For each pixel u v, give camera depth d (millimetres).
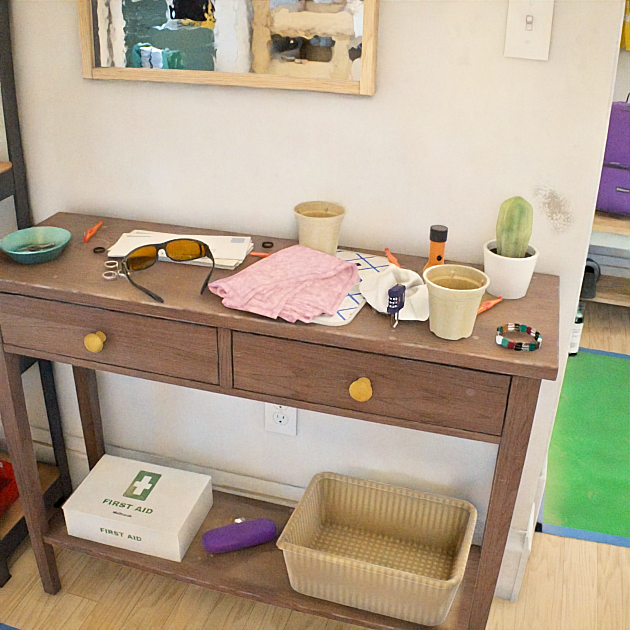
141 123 1445
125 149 1480
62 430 1876
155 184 1494
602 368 2599
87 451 1780
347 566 1371
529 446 1505
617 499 1984
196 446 1763
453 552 1555
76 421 1847
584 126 1212
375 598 1397
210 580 1493
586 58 1164
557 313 1183
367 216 1395
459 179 1315
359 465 1649
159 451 1806
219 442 1737
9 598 1643
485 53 1208
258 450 1713
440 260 1264
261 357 1198
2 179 1487
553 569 1761
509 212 1172
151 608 1642
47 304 1282
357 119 1321
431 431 1166
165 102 1411
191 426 1741
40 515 1562
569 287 1340
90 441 1762
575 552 1811
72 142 1507
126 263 1260
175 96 1400
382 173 1351
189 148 1439
